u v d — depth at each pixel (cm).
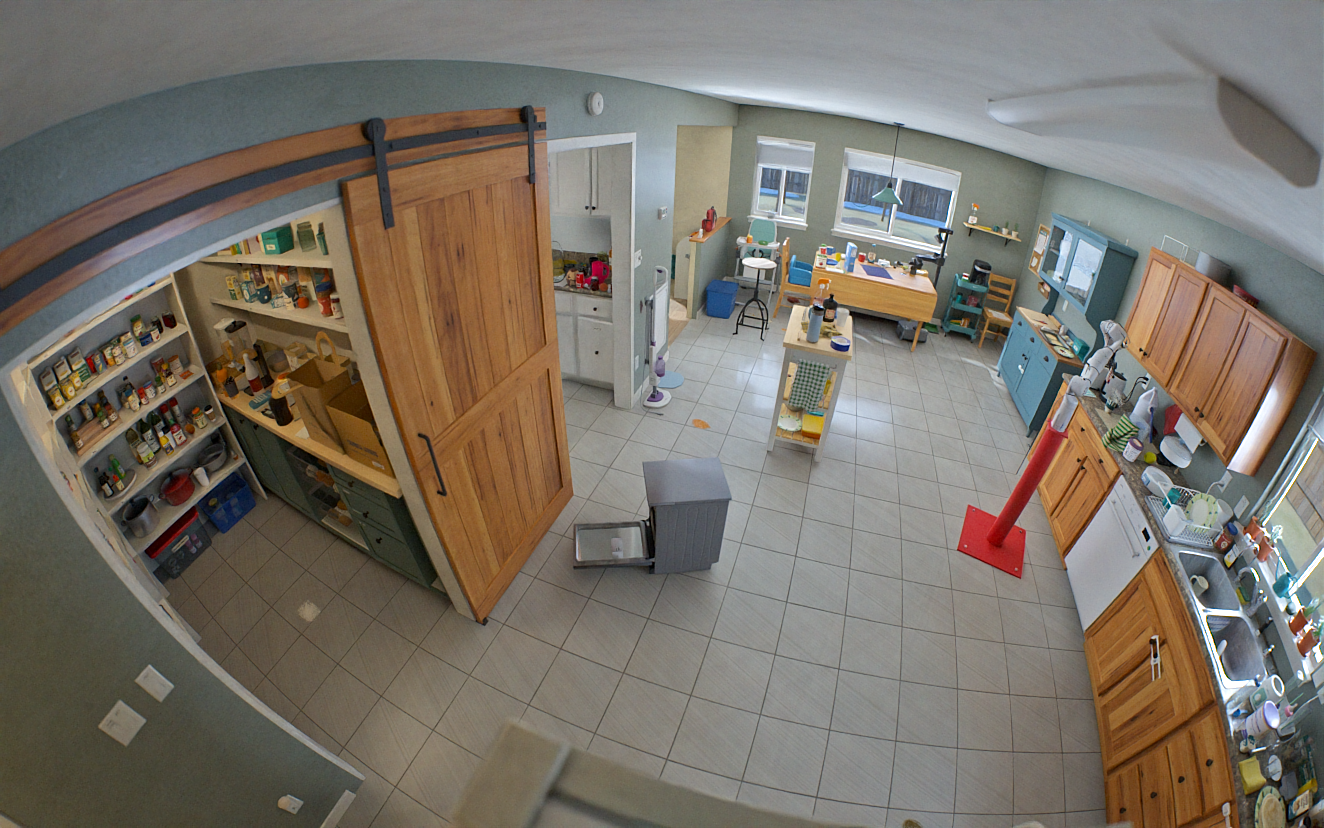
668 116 321.8
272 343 264.4
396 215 125.2
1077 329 350.9
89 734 36.7
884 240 545.3
